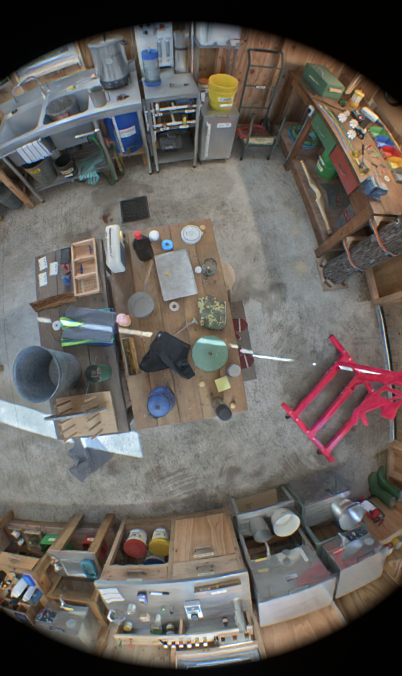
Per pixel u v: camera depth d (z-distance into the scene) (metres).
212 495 2.019
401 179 1.245
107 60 0.990
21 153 1.364
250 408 2.059
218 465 2.034
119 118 1.496
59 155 1.932
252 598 1.329
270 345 2.086
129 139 1.760
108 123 1.558
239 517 1.726
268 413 2.057
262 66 1.244
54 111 1.346
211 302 1.338
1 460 2.025
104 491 2.018
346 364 1.846
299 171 1.970
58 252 1.393
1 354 2.080
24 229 2.145
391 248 1.257
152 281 1.352
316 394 1.935
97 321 1.350
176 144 1.924
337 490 2.014
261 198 2.157
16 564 1.171
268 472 2.029
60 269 1.387
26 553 1.928
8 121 1.306
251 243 2.132
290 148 1.986
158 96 1.273
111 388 1.352
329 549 1.267
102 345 1.347
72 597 1.124
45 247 2.132
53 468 2.027
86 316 1.342
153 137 1.685
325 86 1.163
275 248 2.130
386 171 1.251
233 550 1.363
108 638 1.008
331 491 1.947
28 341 2.086
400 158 1.179
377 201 1.234
